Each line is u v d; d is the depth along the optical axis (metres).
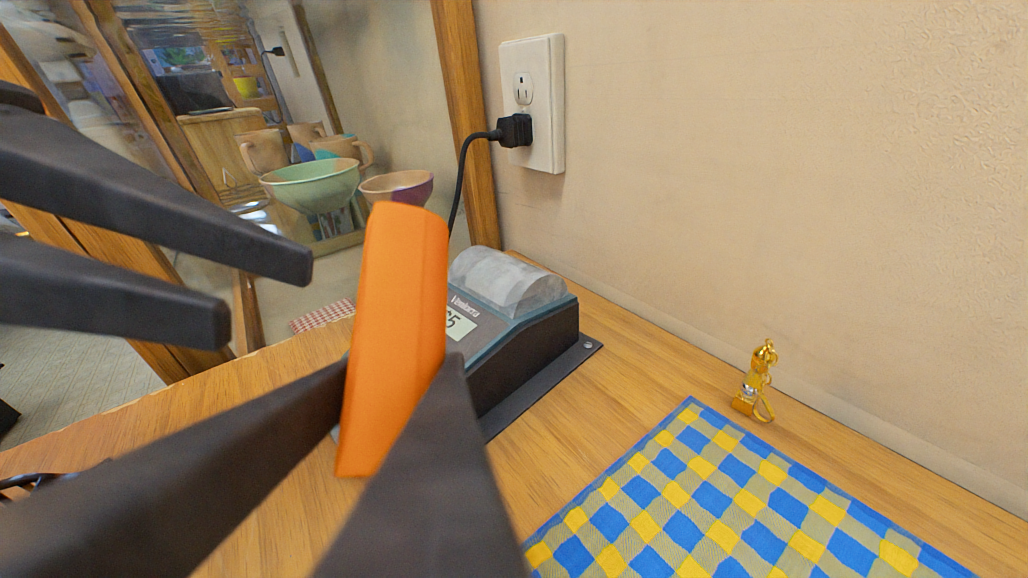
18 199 0.102
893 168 0.188
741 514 0.199
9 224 1.707
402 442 0.051
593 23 0.294
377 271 0.092
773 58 0.210
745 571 0.177
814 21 0.190
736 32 0.219
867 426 0.245
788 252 0.243
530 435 0.255
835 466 0.218
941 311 0.194
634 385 0.284
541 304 0.292
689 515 0.201
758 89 0.221
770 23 0.205
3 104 0.115
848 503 0.198
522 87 0.359
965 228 0.176
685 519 0.199
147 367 1.565
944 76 0.163
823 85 0.197
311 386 0.078
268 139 0.725
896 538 0.183
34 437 1.286
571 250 0.431
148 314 0.074
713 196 0.269
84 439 0.288
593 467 0.231
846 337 0.235
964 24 0.154
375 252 0.094
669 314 0.347
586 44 0.306
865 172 0.197
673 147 0.279
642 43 0.268
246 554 0.206
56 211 0.103
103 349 1.712
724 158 0.253
